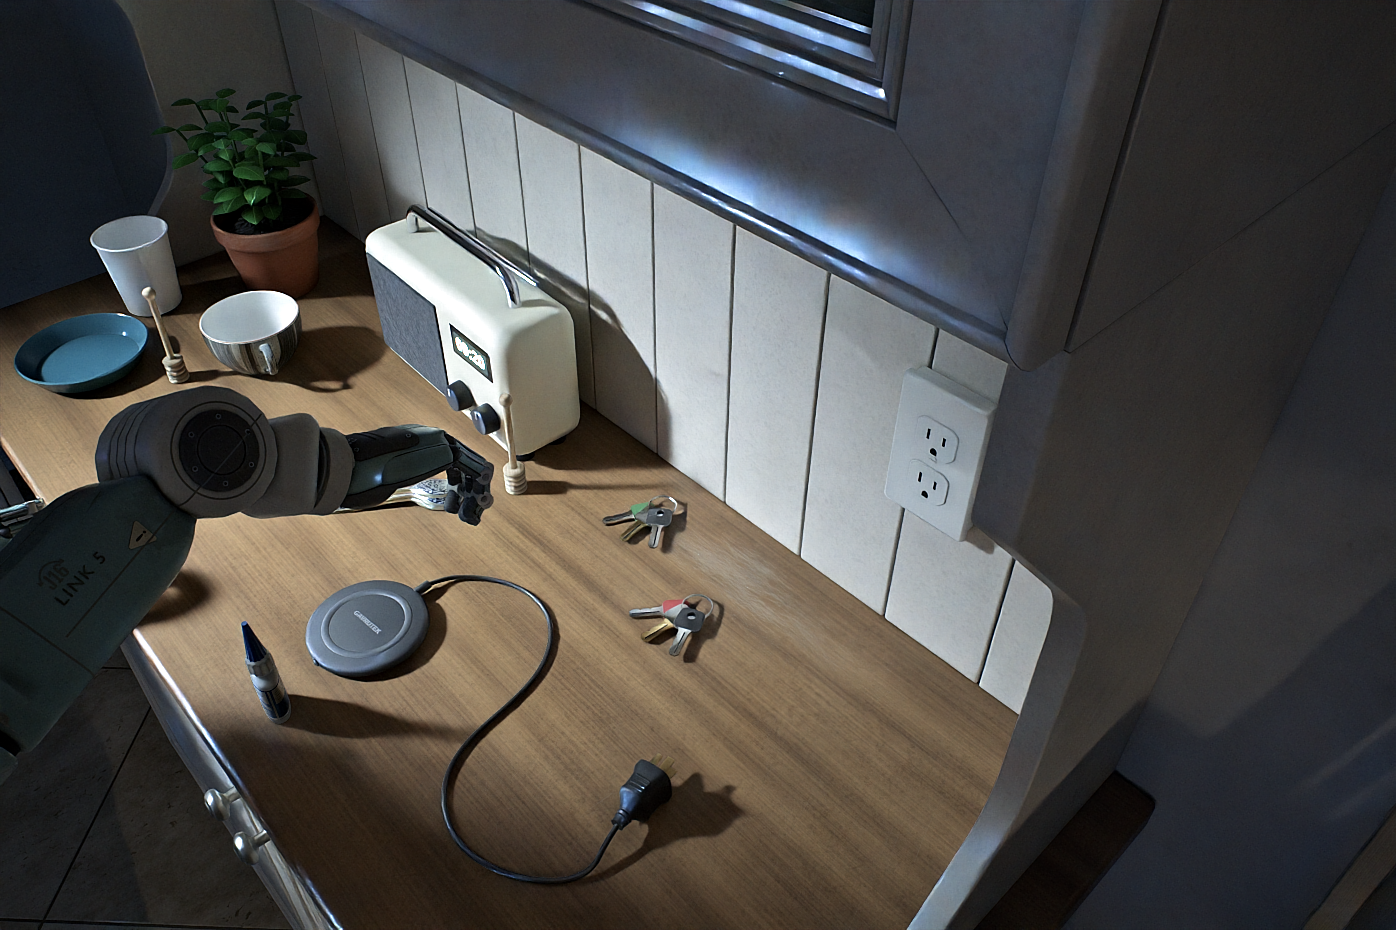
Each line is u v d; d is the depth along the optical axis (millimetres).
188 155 1146
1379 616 575
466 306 962
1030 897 704
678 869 718
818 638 869
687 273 873
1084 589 454
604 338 1016
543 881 707
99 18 1796
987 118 274
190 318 1219
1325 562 584
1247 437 533
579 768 776
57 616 412
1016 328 290
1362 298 510
